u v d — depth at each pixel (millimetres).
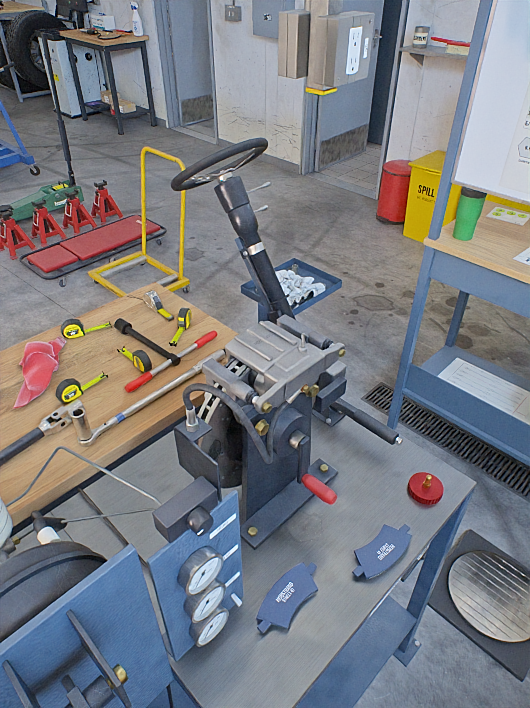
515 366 2742
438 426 2416
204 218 4160
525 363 2761
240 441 1068
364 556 992
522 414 2112
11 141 5650
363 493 1122
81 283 3403
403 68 3746
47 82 6425
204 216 4189
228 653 877
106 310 1665
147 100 6064
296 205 4347
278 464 1048
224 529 774
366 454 1205
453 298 3246
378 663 1414
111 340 1543
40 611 597
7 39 6090
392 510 1089
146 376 1384
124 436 1251
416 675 1617
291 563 999
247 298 3258
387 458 1196
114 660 715
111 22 5791
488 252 1722
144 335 1561
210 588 781
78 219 3972
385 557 991
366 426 1194
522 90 1409
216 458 946
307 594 937
